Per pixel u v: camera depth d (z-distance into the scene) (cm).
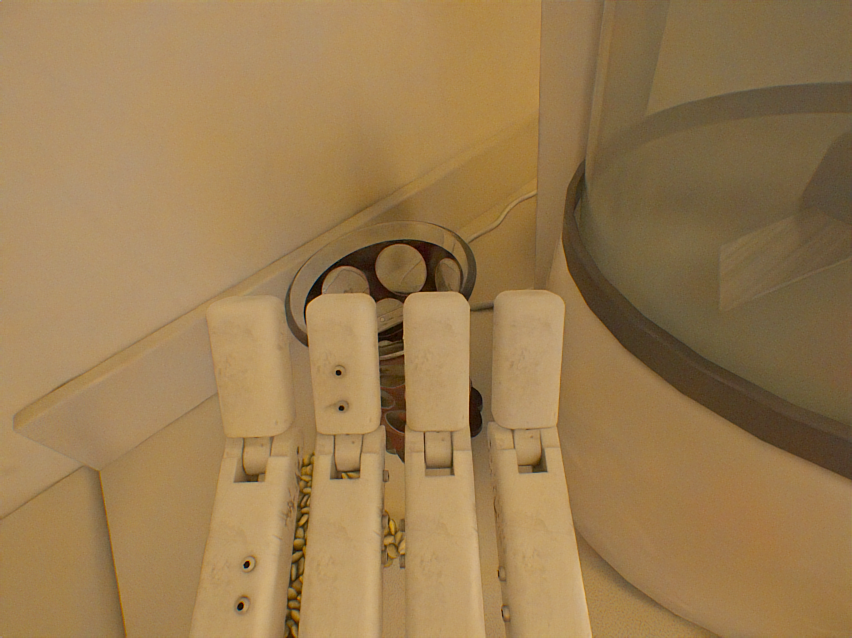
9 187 20.7
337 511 7.8
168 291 28.4
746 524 10.5
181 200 26.1
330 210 33.5
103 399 27.1
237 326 7.6
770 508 9.8
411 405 8.2
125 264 25.8
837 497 8.5
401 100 32.7
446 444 8.6
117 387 27.3
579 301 13.1
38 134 20.4
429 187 36.5
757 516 10.2
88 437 27.7
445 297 7.8
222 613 7.1
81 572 24.7
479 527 22.3
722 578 12.9
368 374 8.0
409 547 7.6
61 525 27.2
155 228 25.9
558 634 7.0
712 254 13.0
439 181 36.9
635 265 13.3
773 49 32.2
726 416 9.3
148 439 30.9
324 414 8.1
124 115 22.2
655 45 16.0
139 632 21.9
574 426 15.6
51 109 20.3
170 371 29.2
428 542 7.6
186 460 28.9
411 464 8.3
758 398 8.4
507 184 43.5
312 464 26.0
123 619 22.5
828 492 8.5
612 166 17.7
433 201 37.7
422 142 36.1
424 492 8.0
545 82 17.1
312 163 30.5
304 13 25.3
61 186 22.0
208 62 23.4
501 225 41.4
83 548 25.8
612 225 14.9
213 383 32.1
